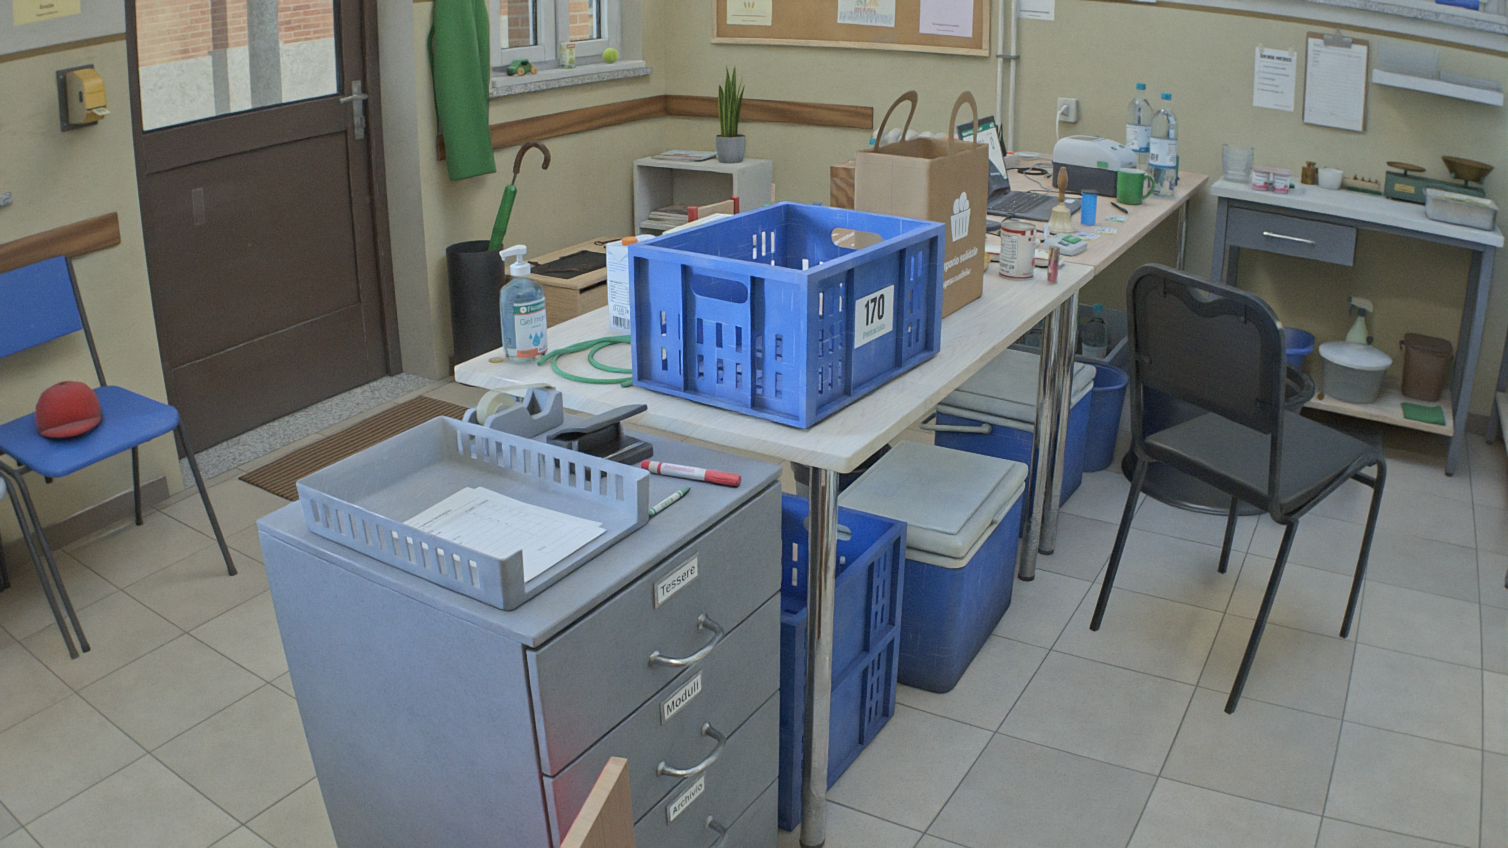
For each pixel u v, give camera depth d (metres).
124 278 2.811
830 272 1.510
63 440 2.320
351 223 3.768
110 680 2.187
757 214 1.845
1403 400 3.329
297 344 3.652
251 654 2.331
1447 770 1.856
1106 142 3.247
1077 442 3.028
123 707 2.101
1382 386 3.454
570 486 1.395
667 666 1.301
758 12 4.444
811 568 1.624
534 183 4.231
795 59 4.445
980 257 2.133
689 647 1.376
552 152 4.280
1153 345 2.122
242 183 3.332
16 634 2.320
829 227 1.876
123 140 2.711
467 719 1.220
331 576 1.276
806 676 1.698
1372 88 3.321
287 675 2.265
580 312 3.859
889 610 2.065
